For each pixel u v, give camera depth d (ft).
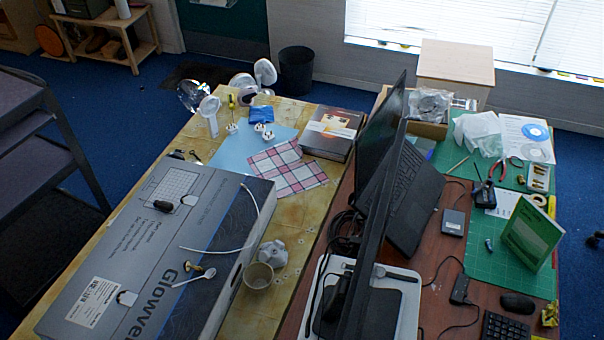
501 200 5.535
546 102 9.902
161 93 11.582
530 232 4.653
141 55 12.374
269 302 4.700
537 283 4.713
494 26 8.978
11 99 5.714
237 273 4.947
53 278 7.042
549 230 4.397
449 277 4.814
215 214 4.998
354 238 3.572
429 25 9.471
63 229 7.724
